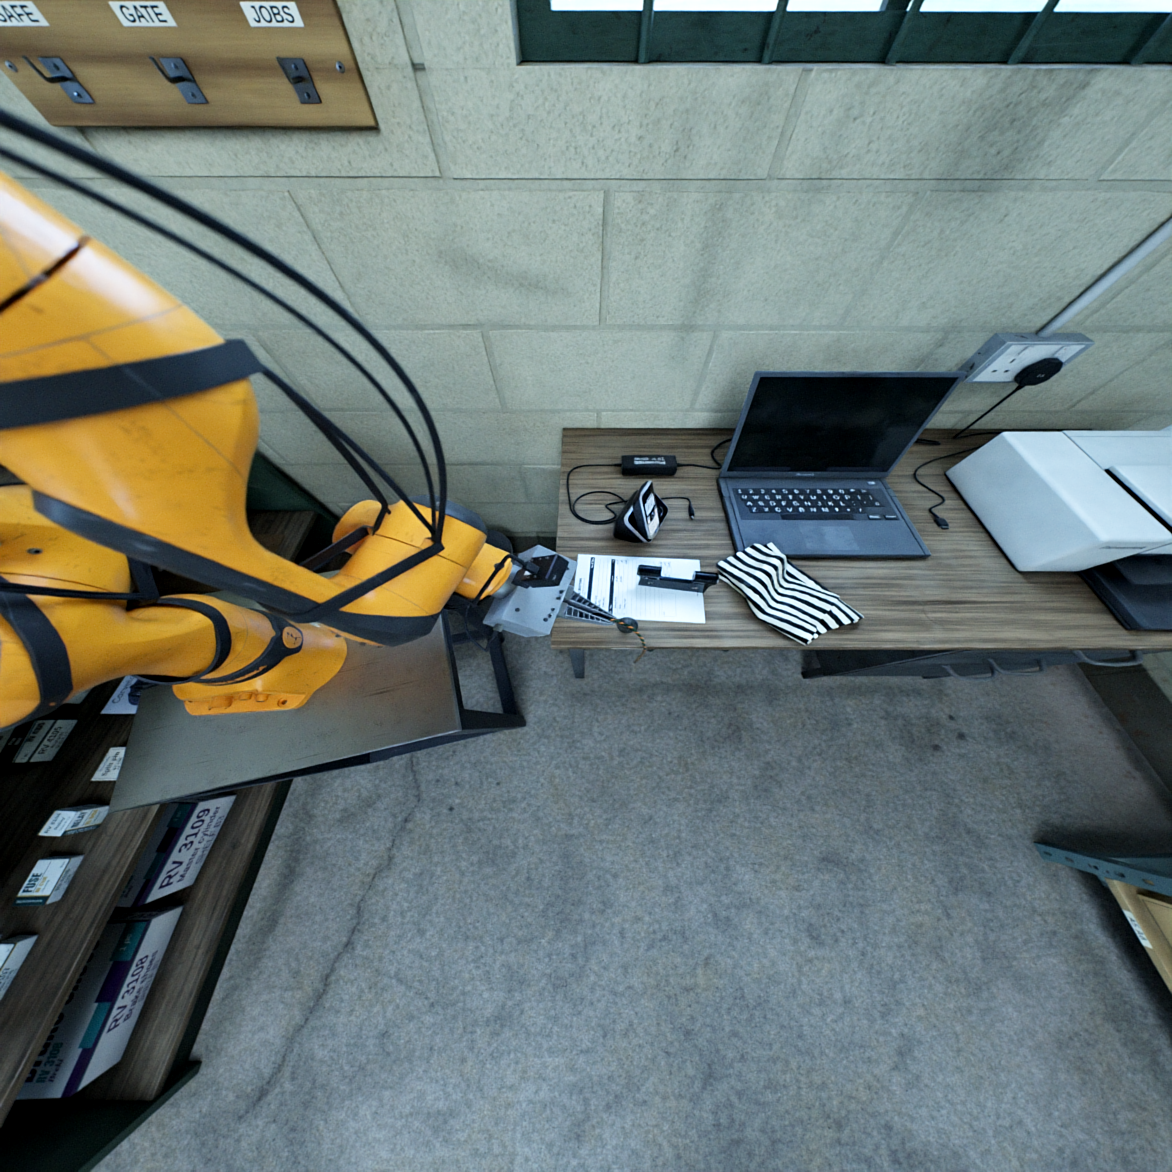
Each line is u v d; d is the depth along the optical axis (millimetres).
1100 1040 833
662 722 1195
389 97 422
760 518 715
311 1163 744
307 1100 786
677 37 423
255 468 969
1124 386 781
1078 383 775
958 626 610
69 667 282
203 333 168
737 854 1012
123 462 161
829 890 972
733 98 422
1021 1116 776
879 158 467
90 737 806
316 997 867
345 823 1049
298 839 1029
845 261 572
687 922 938
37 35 376
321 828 1042
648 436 871
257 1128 767
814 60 438
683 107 429
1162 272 585
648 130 445
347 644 614
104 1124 685
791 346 700
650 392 797
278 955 905
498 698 1235
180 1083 770
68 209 515
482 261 572
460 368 744
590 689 1252
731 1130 766
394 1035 835
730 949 911
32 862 690
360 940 919
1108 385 779
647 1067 811
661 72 406
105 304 137
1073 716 1207
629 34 422
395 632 318
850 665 1045
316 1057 818
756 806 1072
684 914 946
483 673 1281
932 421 873
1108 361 727
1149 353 715
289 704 553
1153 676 1124
